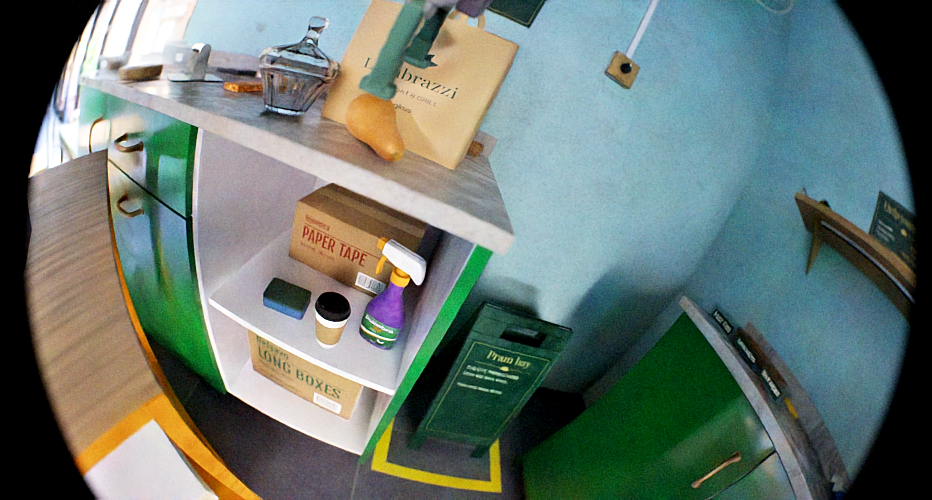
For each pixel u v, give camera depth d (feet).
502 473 2.744
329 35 1.920
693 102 2.119
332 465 2.034
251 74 1.804
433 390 3.495
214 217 1.177
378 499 1.936
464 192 1.088
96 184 0.372
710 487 0.815
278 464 1.723
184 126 0.730
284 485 1.577
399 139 0.964
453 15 1.370
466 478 2.536
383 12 0.999
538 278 3.125
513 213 2.785
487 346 2.318
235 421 1.789
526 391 2.560
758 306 1.926
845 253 0.825
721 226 2.775
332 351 1.591
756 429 0.770
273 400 2.001
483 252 1.098
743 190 2.488
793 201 1.655
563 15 1.859
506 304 3.287
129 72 0.491
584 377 3.969
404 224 2.307
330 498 1.716
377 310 1.678
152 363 1.244
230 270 1.530
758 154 2.247
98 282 0.263
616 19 1.813
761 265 2.025
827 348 0.878
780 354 1.439
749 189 2.384
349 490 1.886
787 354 1.352
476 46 1.077
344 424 2.219
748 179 2.414
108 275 0.307
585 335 3.539
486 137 2.394
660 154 2.435
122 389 0.195
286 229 2.309
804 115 1.352
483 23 1.388
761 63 1.630
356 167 0.814
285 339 1.462
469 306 3.302
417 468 2.436
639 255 2.985
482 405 2.530
